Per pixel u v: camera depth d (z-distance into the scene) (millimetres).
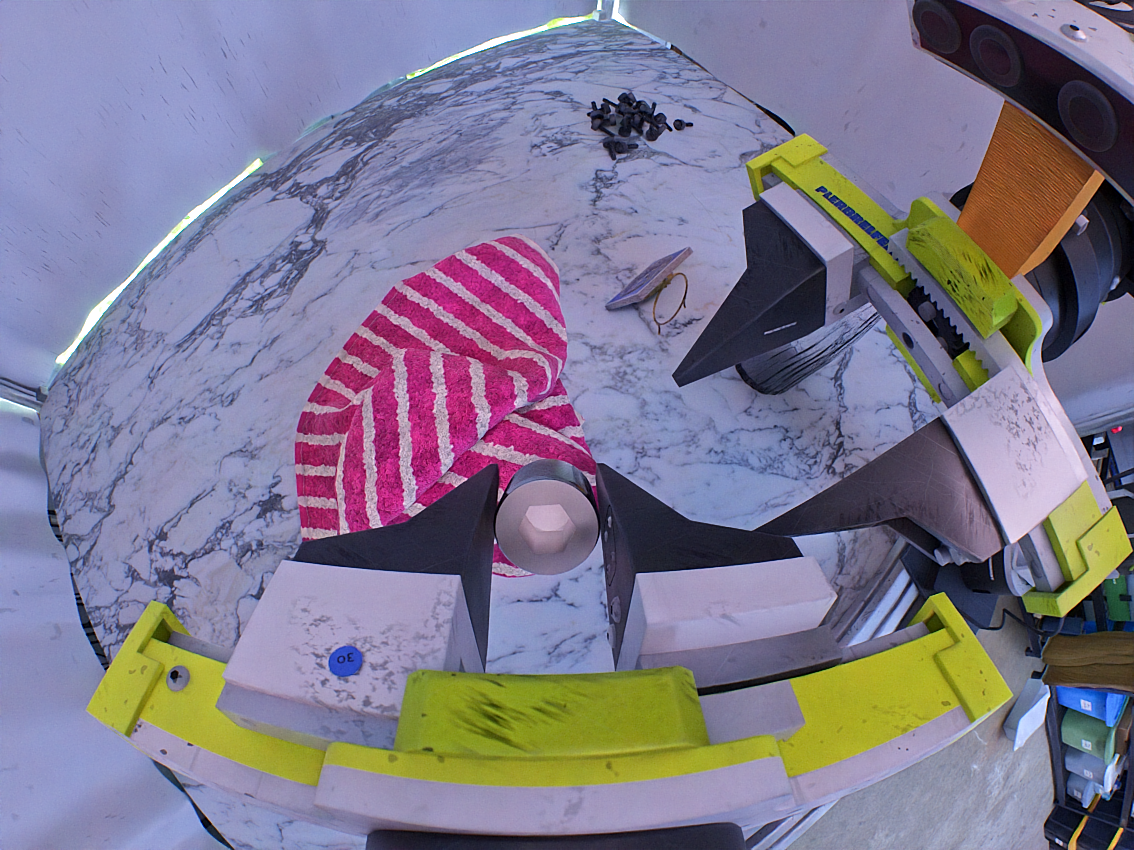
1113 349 238
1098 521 50
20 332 257
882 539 372
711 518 367
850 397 406
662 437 381
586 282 412
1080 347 290
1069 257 56
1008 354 71
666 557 78
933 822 934
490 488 112
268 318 382
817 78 413
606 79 502
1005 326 73
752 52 447
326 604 61
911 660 58
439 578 69
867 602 339
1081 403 315
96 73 156
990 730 1054
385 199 424
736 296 125
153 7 152
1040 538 64
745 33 425
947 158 334
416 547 79
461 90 479
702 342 132
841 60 359
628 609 77
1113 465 818
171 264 391
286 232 408
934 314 94
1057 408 65
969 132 284
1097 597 712
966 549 68
